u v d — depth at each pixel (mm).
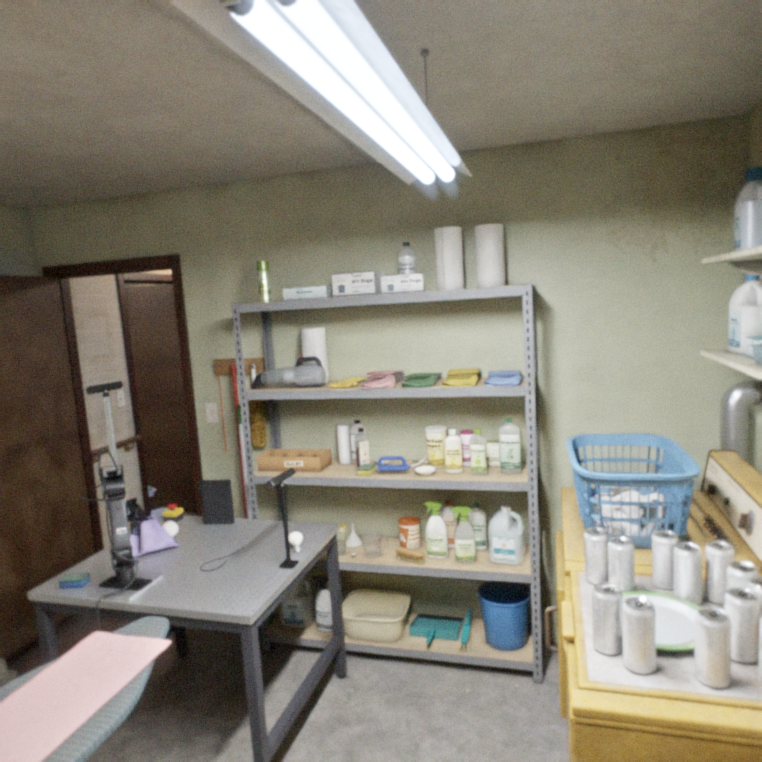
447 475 2738
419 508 3092
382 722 2501
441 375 2957
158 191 3240
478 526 2889
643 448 2747
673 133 2529
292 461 2957
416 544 2965
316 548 2490
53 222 3456
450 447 2750
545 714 2489
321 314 3084
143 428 5293
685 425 2683
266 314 3154
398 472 2810
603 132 2596
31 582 3248
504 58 1719
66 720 1312
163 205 3244
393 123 1175
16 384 3188
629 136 2576
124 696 1391
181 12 1345
